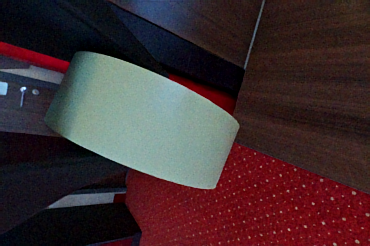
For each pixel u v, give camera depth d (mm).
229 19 210
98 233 1698
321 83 172
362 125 147
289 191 883
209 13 195
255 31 236
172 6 172
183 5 178
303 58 187
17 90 1597
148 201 1840
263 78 217
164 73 64
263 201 971
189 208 1385
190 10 183
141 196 1960
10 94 1579
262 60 222
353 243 694
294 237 842
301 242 820
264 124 209
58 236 1562
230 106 261
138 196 2010
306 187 832
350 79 156
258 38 230
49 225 1649
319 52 177
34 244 1438
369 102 145
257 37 231
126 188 2243
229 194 1135
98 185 2131
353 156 149
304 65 185
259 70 223
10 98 1585
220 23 205
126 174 2321
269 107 207
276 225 907
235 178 1118
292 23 200
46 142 52
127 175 2295
